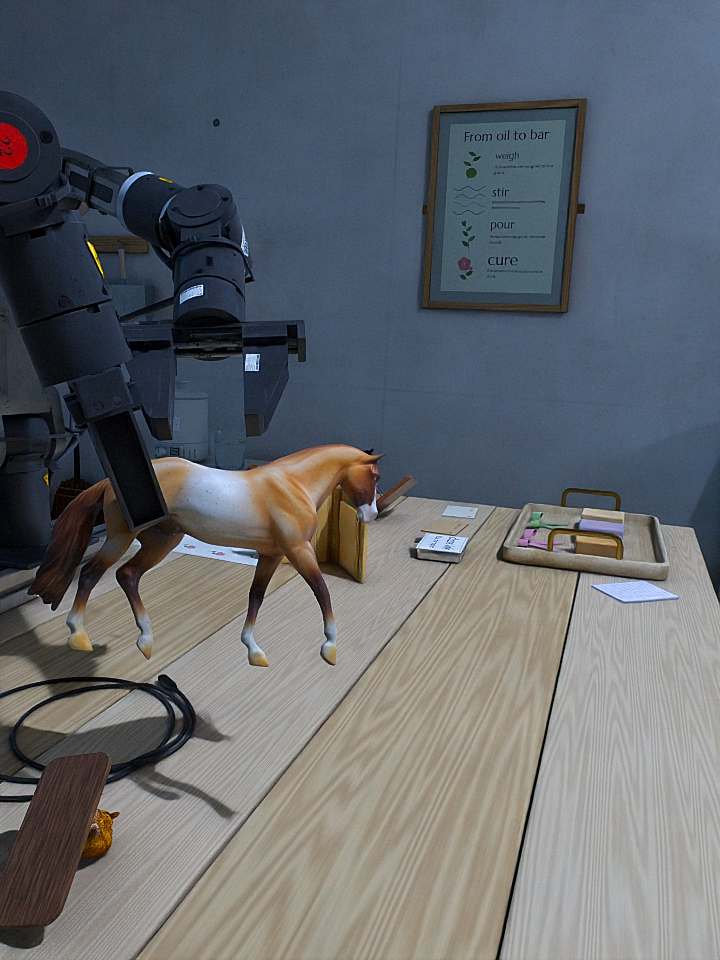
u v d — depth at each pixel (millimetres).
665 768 589
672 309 2433
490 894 448
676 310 2430
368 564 1069
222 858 469
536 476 2651
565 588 1004
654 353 2470
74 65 2957
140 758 560
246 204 2826
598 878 465
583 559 1071
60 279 447
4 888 413
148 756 565
